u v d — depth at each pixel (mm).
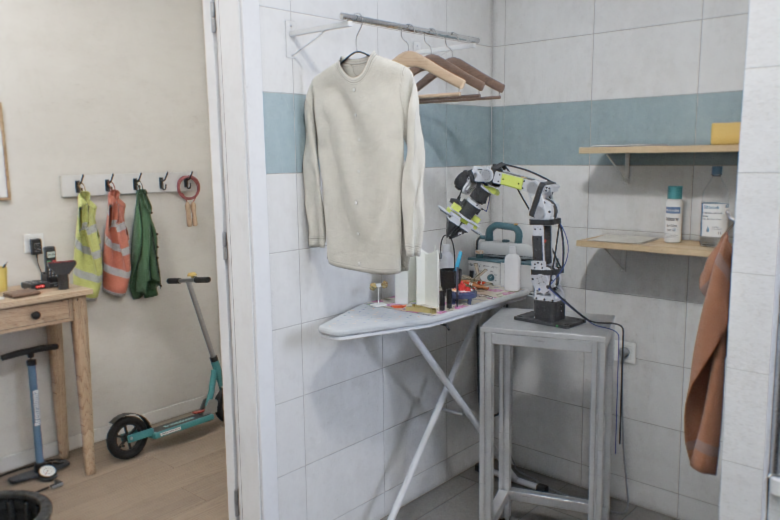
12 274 3239
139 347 3733
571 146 2898
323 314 2478
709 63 2521
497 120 3112
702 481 2715
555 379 3077
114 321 3617
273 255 2289
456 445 3155
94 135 3458
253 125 2172
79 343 3136
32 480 3201
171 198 3792
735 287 1838
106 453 3468
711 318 1946
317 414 2500
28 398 3341
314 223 2336
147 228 3585
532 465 3209
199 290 3971
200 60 3850
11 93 3171
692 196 2611
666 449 2791
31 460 3371
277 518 2389
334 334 2190
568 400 3048
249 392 2307
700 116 2560
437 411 2729
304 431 2463
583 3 2795
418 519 2803
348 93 2155
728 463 1904
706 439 1975
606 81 2771
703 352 1961
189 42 3792
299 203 2351
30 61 3217
